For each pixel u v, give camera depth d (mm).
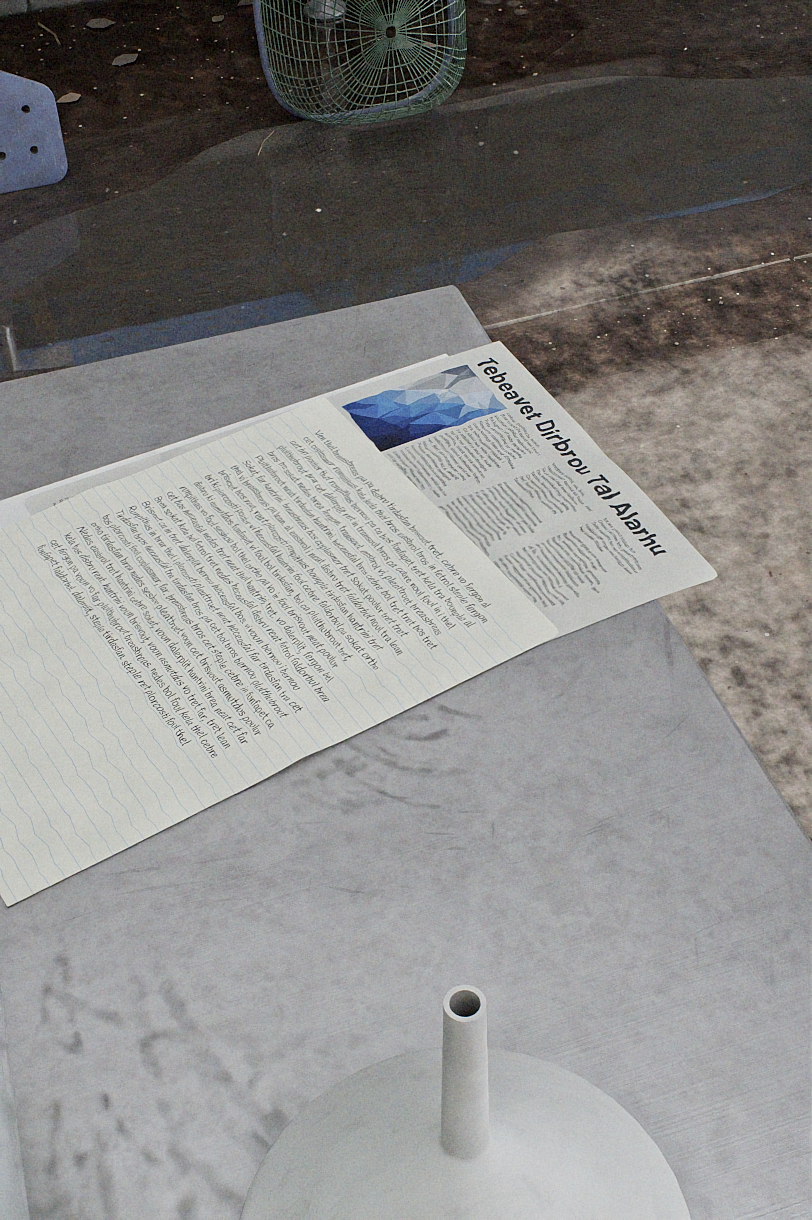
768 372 2428
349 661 806
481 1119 523
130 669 804
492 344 979
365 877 722
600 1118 606
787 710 1985
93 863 729
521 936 699
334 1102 619
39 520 881
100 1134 642
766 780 753
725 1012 672
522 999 678
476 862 726
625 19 3178
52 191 2810
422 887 717
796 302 2552
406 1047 665
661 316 2536
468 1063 499
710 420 2357
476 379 955
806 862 721
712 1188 622
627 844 730
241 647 811
